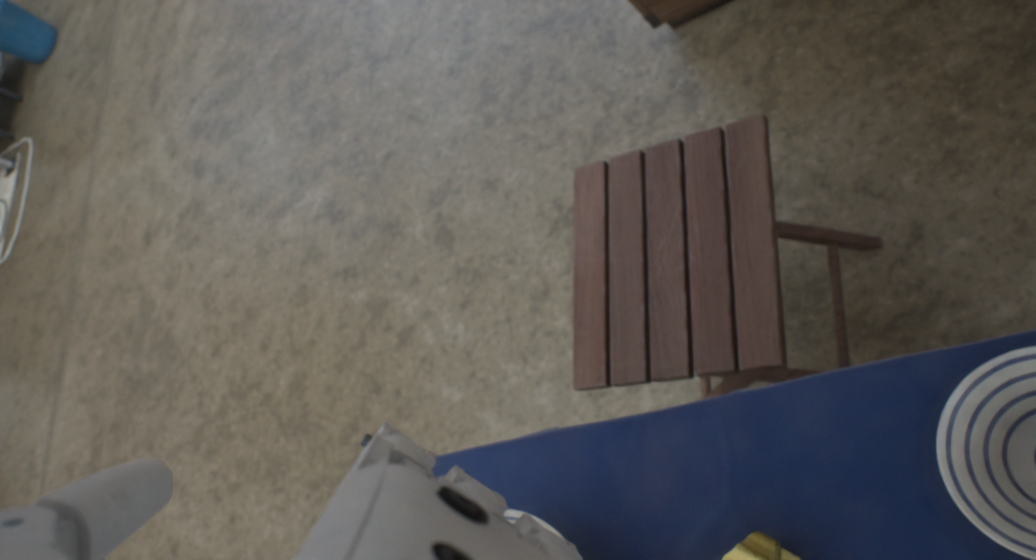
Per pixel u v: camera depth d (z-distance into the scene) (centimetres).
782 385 59.1
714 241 99.5
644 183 109.1
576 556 18.9
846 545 53.7
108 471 14.9
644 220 107.2
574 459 67.5
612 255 107.8
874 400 55.1
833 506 54.8
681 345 98.3
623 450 65.1
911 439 53.1
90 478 14.5
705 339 96.7
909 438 53.2
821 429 56.6
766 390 59.6
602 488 65.2
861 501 53.9
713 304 97.3
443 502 12.8
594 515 65.0
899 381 54.5
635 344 102.1
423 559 10.3
